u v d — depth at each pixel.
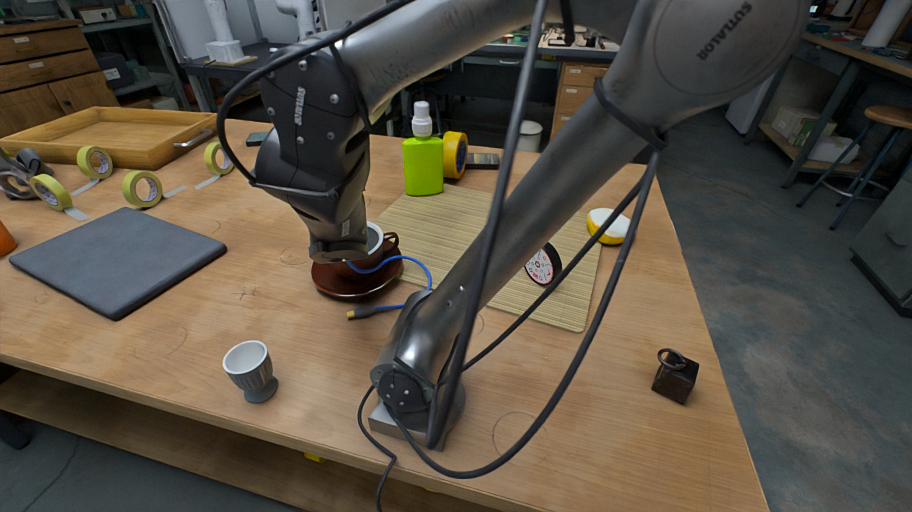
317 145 0.259
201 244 0.700
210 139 1.149
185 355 0.530
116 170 0.980
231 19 2.187
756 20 0.163
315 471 0.973
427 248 0.723
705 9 0.166
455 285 0.328
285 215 0.818
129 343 0.546
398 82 0.243
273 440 0.461
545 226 0.268
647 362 0.528
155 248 0.689
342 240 0.437
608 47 2.126
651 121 0.202
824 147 2.536
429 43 0.219
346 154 0.275
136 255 0.672
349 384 0.497
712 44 0.171
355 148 0.284
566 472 0.414
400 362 0.351
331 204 0.291
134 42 3.121
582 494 0.397
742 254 2.052
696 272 1.930
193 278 0.656
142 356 0.528
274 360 0.525
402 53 0.226
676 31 0.173
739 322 1.666
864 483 1.157
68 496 1.110
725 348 1.554
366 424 0.455
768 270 1.948
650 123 0.203
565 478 0.409
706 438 0.445
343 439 0.440
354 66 0.238
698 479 0.410
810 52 2.572
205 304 0.608
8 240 0.704
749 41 0.168
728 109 3.672
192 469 0.974
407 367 0.351
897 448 1.241
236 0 2.198
